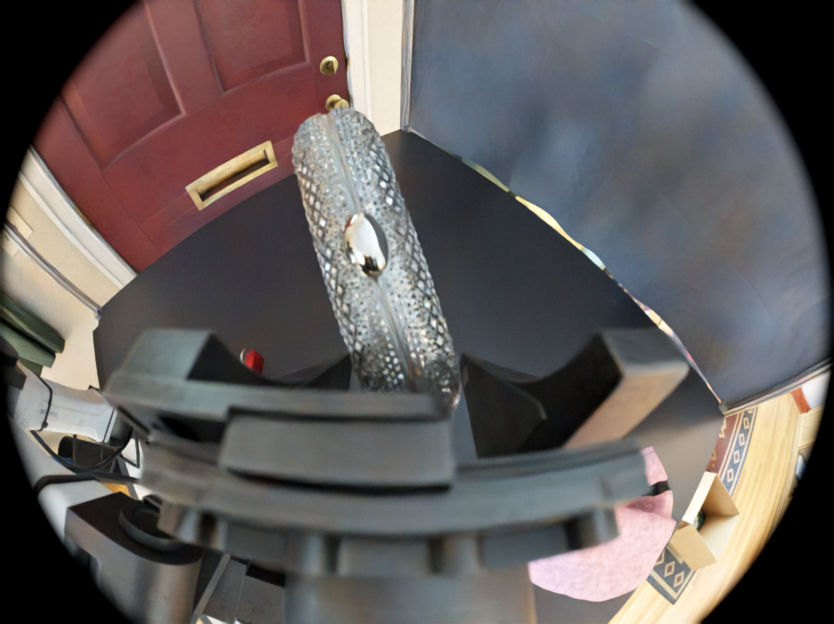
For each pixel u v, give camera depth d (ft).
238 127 2.232
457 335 1.729
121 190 1.728
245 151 2.480
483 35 1.535
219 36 1.431
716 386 1.523
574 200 1.955
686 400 1.543
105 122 1.221
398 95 3.165
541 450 0.221
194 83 1.603
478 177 2.442
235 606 0.322
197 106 1.783
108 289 2.155
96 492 0.256
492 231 2.132
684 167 1.137
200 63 1.502
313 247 1.996
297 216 2.139
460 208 2.231
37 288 1.362
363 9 1.922
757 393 1.198
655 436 1.437
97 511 0.215
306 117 2.663
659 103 1.024
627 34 0.893
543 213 3.947
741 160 0.792
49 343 1.549
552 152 1.849
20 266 1.094
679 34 0.650
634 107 1.165
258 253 1.962
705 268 1.341
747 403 1.238
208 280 1.843
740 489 3.324
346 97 2.773
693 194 1.161
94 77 0.877
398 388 0.453
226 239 2.024
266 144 2.583
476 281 1.912
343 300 0.468
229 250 1.972
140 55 1.065
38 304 1.430
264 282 1.849
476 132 2.280
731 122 0.733
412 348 0.454
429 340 0.464
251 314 1.735
